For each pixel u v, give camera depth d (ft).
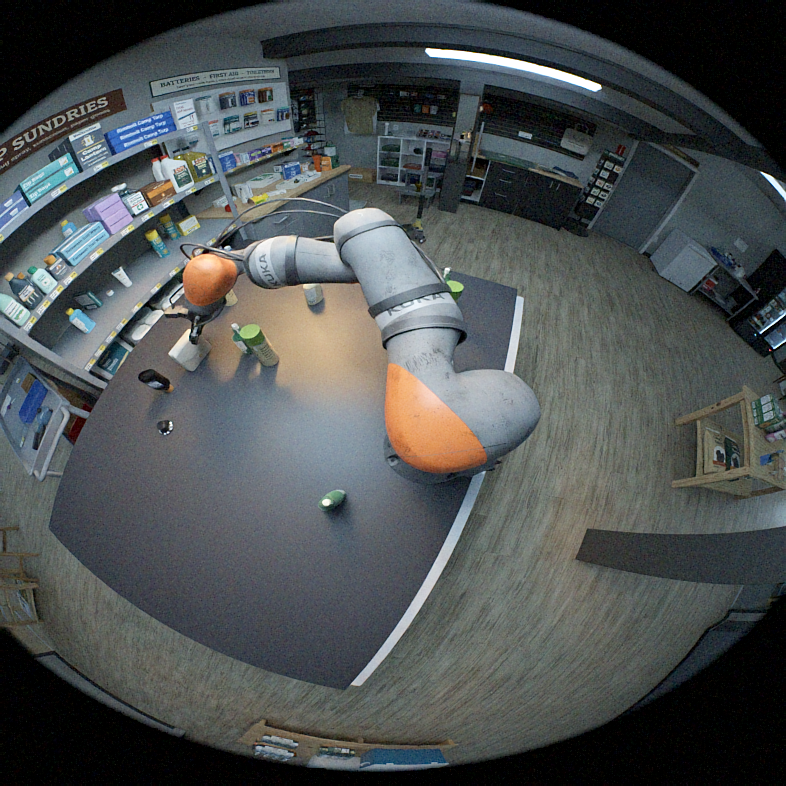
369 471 2.406
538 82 2.405
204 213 4.187
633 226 8.428
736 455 3.483
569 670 2.020
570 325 6.579
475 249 7.967
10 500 3.382
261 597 1.768
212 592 1.734
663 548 2.114
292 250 1.606
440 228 8.531
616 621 2.726
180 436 2.492
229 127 2.881
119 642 1.967
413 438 1.216
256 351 2.550
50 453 2.060
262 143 4.128
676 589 2.745
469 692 2.097
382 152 8.797
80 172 1.088
